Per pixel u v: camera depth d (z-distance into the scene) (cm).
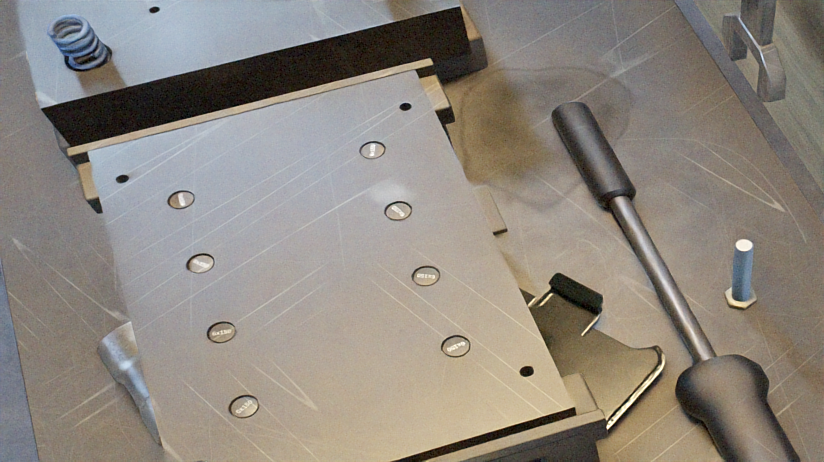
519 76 99.1
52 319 87.6
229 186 72.1
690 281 87.7
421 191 71.4
